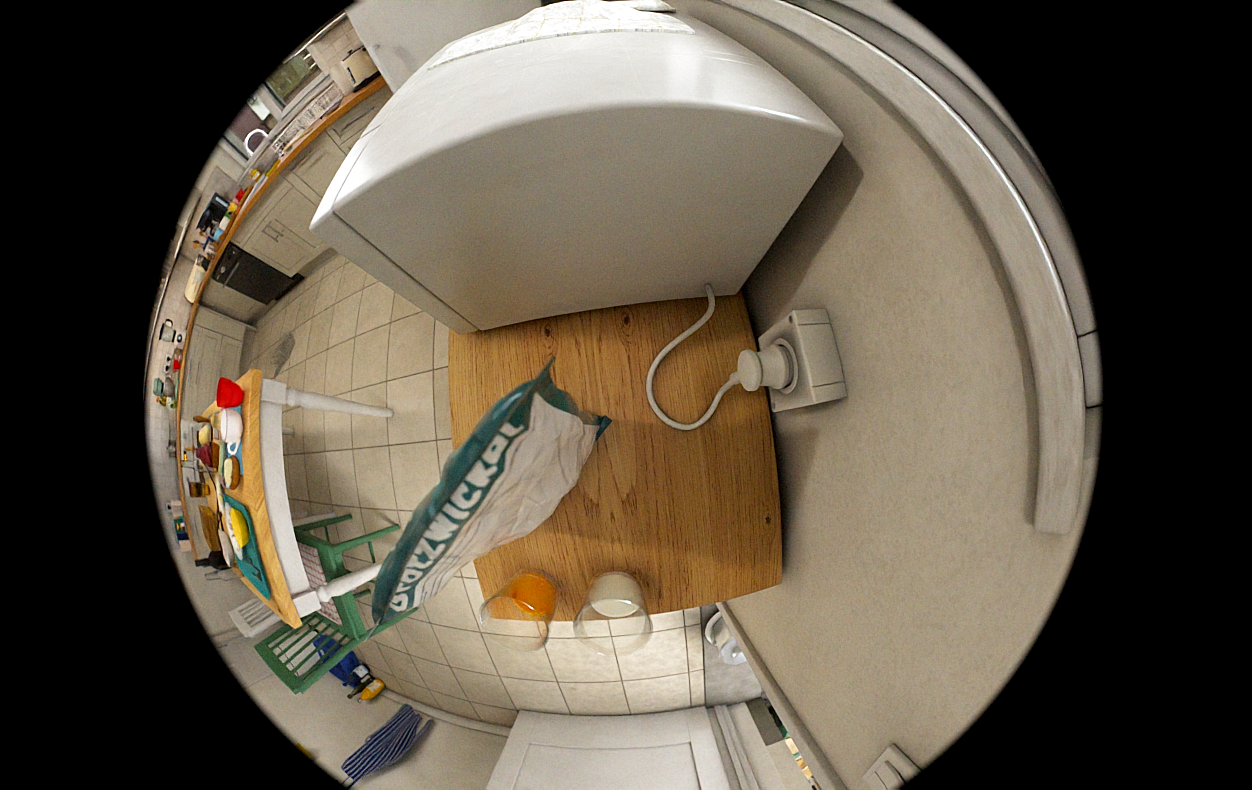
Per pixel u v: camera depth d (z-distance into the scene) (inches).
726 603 24.46
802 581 11.17
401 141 3.88
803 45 3.24
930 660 2.46
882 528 6.39
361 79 12.44
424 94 4.35
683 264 10.52
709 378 13.77
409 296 8.95
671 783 16.10
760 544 12.66
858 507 7.75
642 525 12.93
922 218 3.54
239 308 35.52
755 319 14.65
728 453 13.30
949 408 4.05
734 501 13.00
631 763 21.71
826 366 8.39
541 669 36.89
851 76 2.79
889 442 6.35
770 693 11.20
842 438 8.76
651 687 36.14
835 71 3.12
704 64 4.12
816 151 4.60
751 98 3.83
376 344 45.14
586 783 16.73
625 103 3.80
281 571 12.38
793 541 12.44
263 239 25.29
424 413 43.20
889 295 5.59
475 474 4.15
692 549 12.73
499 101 3.89
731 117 4.06
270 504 14.75
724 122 4.22
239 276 26.19
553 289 11.14
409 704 31.27
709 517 12.92
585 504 13.09
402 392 43.75
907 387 5.51
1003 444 2.33
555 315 13.60
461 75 4.42
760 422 13.46
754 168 5.60
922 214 3.49
